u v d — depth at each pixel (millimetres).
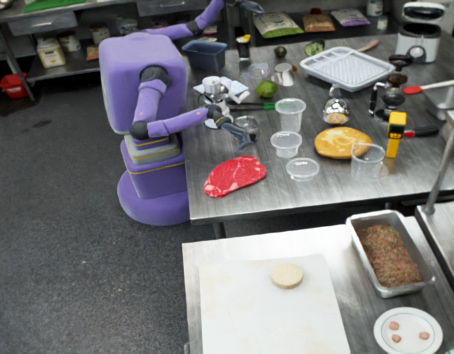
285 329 1360
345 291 1442
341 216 2494
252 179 1878
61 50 3983
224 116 1930
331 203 1767
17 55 4521
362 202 1775
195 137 2138
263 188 1858
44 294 2619
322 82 2359
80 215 3040
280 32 3893
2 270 2776
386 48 2552
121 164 3363
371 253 1472
